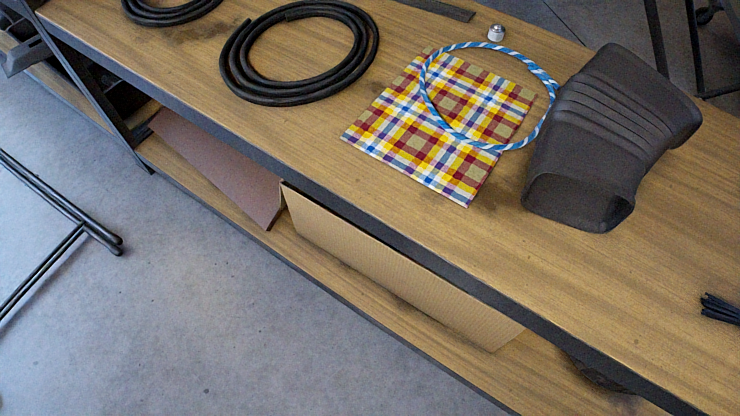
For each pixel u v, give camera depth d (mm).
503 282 542
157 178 1473
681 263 556
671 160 656
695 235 580
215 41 806
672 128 572
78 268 1281
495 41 810
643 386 493
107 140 1570
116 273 1275
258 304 1231
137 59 779
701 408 452
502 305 562
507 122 690
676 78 1803
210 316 1209
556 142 544
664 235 580
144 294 1241
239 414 1067
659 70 783
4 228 1355
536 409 944
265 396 1093
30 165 1504
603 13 2062
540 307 524
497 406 1002
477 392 1011
